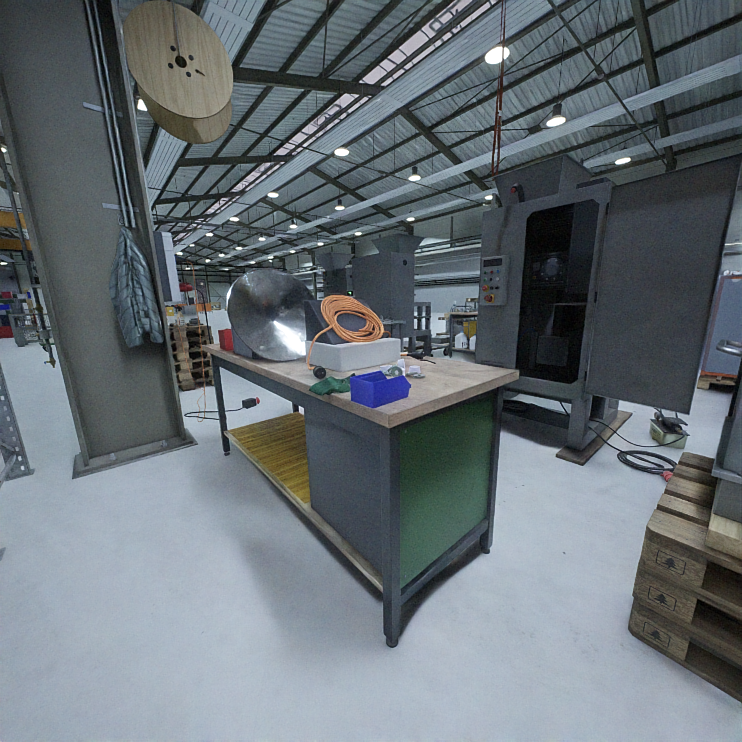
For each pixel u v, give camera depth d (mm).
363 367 1418
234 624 1190
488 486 1412
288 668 1044
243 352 1790
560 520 1697
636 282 1885
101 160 2221
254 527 1699
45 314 9912
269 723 909
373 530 1142
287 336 1700
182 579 1390
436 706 938
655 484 1994
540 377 2901
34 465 2420
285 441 2242
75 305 2248
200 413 3473
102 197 2253
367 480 1120
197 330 4823
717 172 1560
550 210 2455
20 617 1237
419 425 1024
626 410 3261
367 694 970
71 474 2278
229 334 2024
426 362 1514
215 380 2361
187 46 2369
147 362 2573
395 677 1012
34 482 2186
